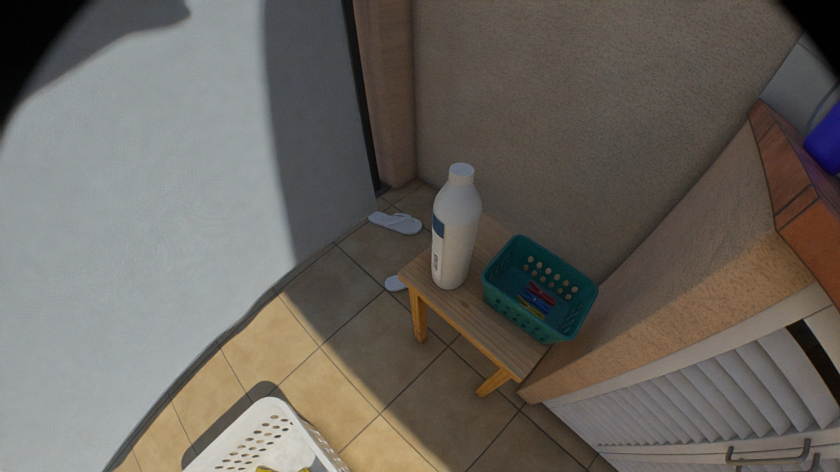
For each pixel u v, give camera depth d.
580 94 0.528
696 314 0.244
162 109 0.232
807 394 0.162
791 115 0.201
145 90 0.194
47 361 0.243
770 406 0.218
